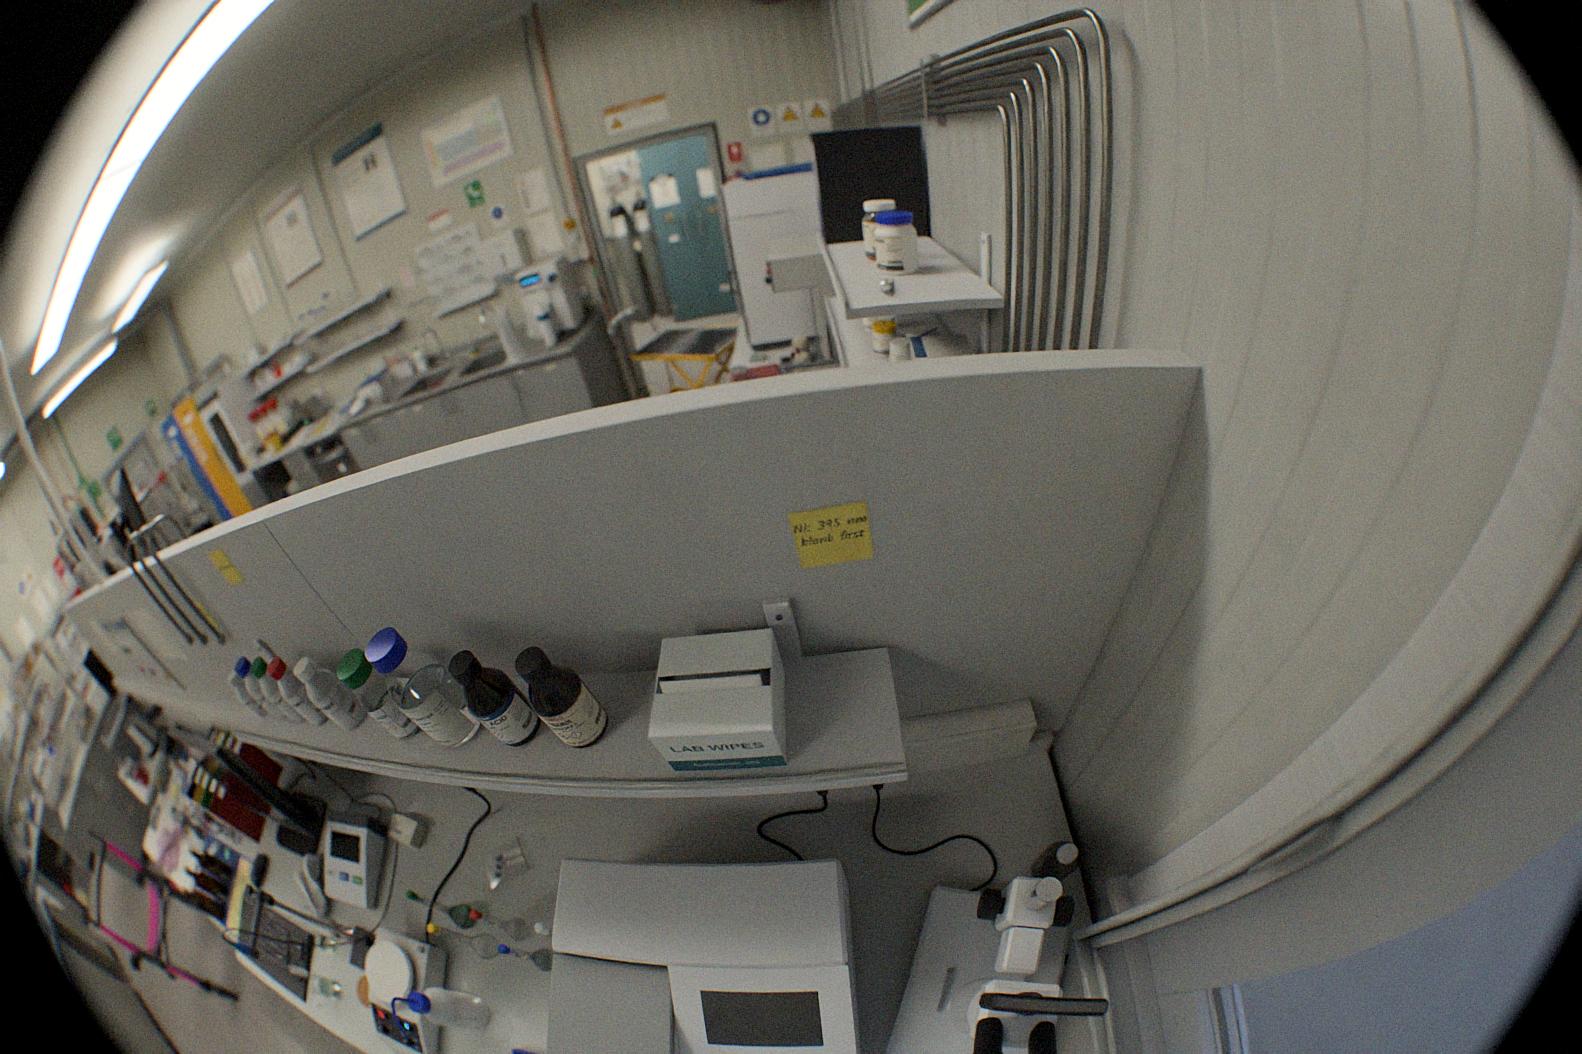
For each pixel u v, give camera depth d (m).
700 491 0.489
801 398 0.430
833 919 0.579
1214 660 0.434
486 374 3.041
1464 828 0.076
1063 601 0.624
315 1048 0.758
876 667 0.621
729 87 2.549
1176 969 0.319
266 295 2.804
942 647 0.671
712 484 0.484
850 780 0.522
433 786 0.963
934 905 0.700
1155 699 0.555
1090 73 0.400
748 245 2.077
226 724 0.886
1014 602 0.619
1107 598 0.627
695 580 0.568
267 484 3.566
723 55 2.390
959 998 0.576
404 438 3.315
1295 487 0.305
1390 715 0.192
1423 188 0.099
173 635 0.671
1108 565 0.584
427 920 0.712
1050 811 0.814
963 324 1.202
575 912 0.600
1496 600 0.106
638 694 0.632
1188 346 0.418
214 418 3.063
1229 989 0.232
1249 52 0.180
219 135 0.965
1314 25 0.103
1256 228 0.274
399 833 0.834
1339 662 0.258
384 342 3.428
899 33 1.022
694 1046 0.486
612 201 5.054
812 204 1.965
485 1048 0.530
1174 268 0.404
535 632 0.623
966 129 0.838
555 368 3.106
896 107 1.200
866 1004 0.619
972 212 0.950
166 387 2.960
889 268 1.012
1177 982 0.310
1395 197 0.126
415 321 3.365
